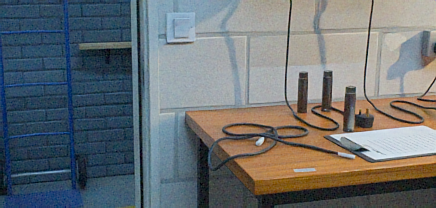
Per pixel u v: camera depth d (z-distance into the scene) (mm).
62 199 3655
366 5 2102
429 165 1548
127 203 3628
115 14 3819
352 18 2099
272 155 1590
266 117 1935
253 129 1809
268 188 1439
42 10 3697
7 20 3655
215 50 1993
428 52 2162
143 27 1920
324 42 2091
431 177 1603
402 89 2215
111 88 3916
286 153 1606
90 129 3940
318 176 1468
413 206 2344
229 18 1982
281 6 2021
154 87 1951
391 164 1533
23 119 3810
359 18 2106
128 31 3863
